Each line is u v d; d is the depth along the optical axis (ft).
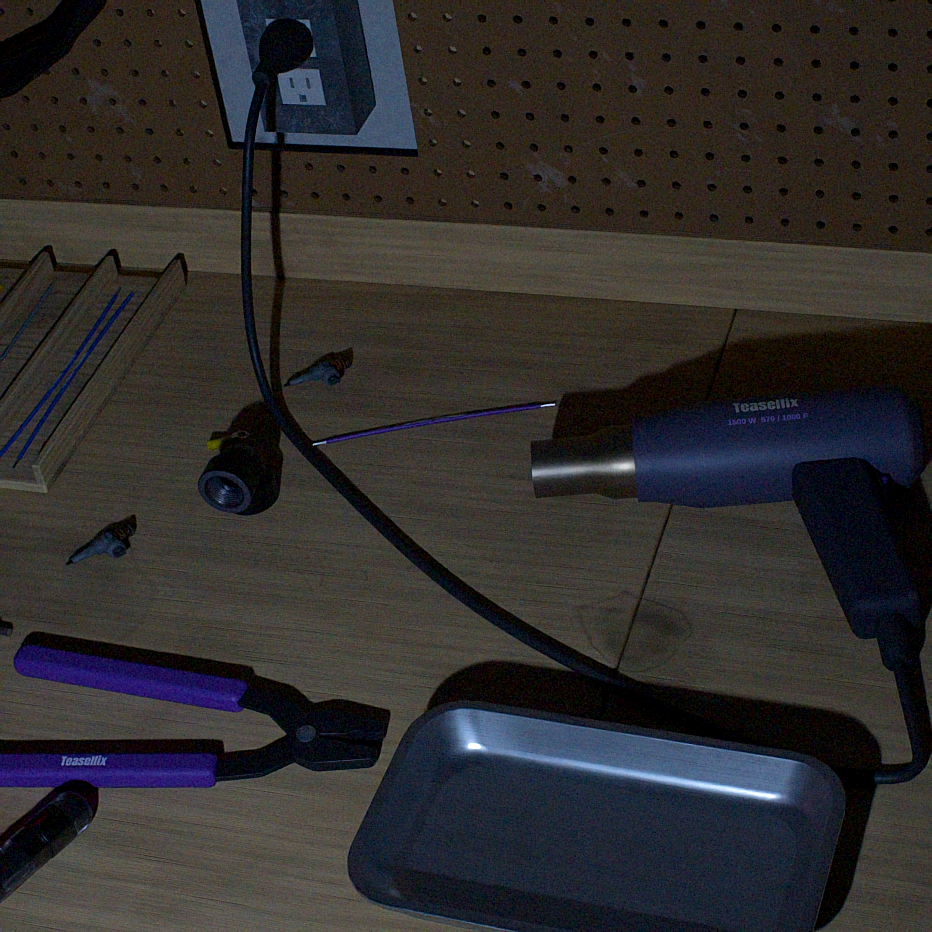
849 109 4.296
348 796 3.701
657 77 4.390
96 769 3.768
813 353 4.541
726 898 3.349
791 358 4.538
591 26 4.355
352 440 4.518
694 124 4.441
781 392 4.448
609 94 4.456
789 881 3.357
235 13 4.699
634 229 4.671
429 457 4.435
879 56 4.190
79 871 3.641
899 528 4.058
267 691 3.886
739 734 3.661
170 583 4.225
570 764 3.613
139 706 3.954
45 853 3.617
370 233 4.888
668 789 3.547
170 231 5.077
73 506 4.469
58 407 4.723
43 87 4.925
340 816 3.665
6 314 4.991
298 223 4.935
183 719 3.910
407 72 4.579
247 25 4.528
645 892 3.383
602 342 4.678
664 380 4.536
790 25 4.206
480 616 4.025
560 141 4.578
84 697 3.993
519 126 4.585
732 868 3.396
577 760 3.611
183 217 5.034
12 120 5.025
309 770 3.764
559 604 4.021
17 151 5.089
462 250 4.838
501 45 4.456
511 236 4.766
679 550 4.096
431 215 4.830
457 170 4.719
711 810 3.501
